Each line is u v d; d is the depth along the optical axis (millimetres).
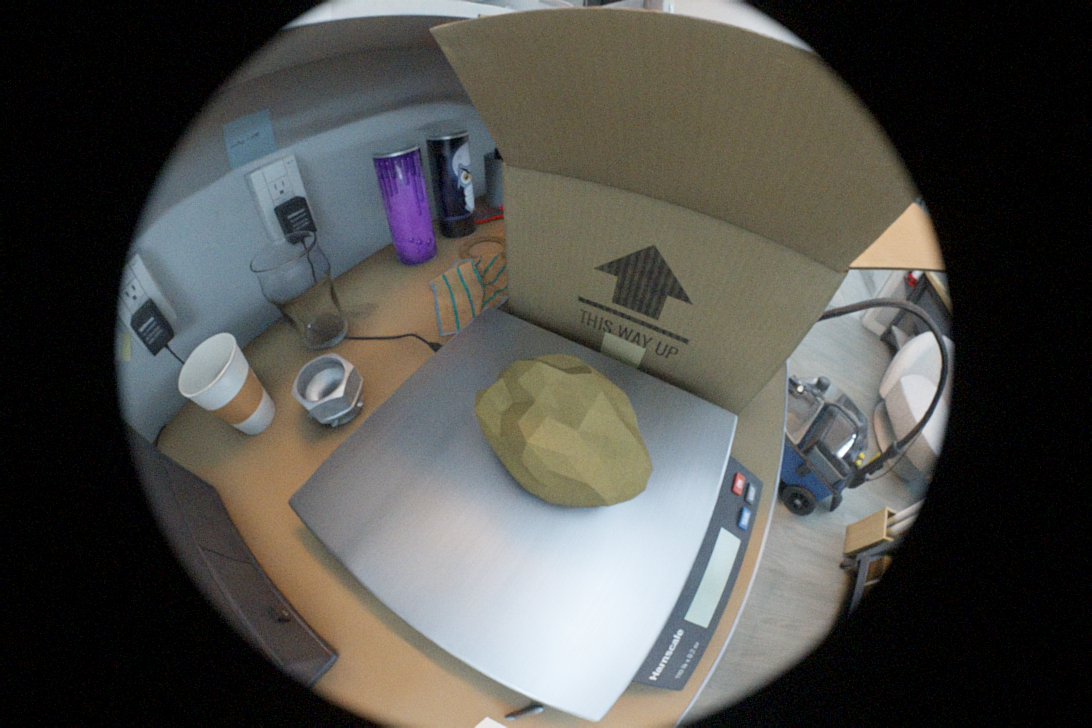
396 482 231
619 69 127
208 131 211
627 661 142
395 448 251
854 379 1469
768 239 194
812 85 73
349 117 395
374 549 193
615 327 340
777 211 164
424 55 424
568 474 166
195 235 272
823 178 118
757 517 251
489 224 631
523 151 241
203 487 210
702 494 226
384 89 412
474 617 166
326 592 198
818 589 733
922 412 846
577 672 139
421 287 483
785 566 843
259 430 297
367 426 263
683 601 179
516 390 192
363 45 259
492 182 641
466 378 303
